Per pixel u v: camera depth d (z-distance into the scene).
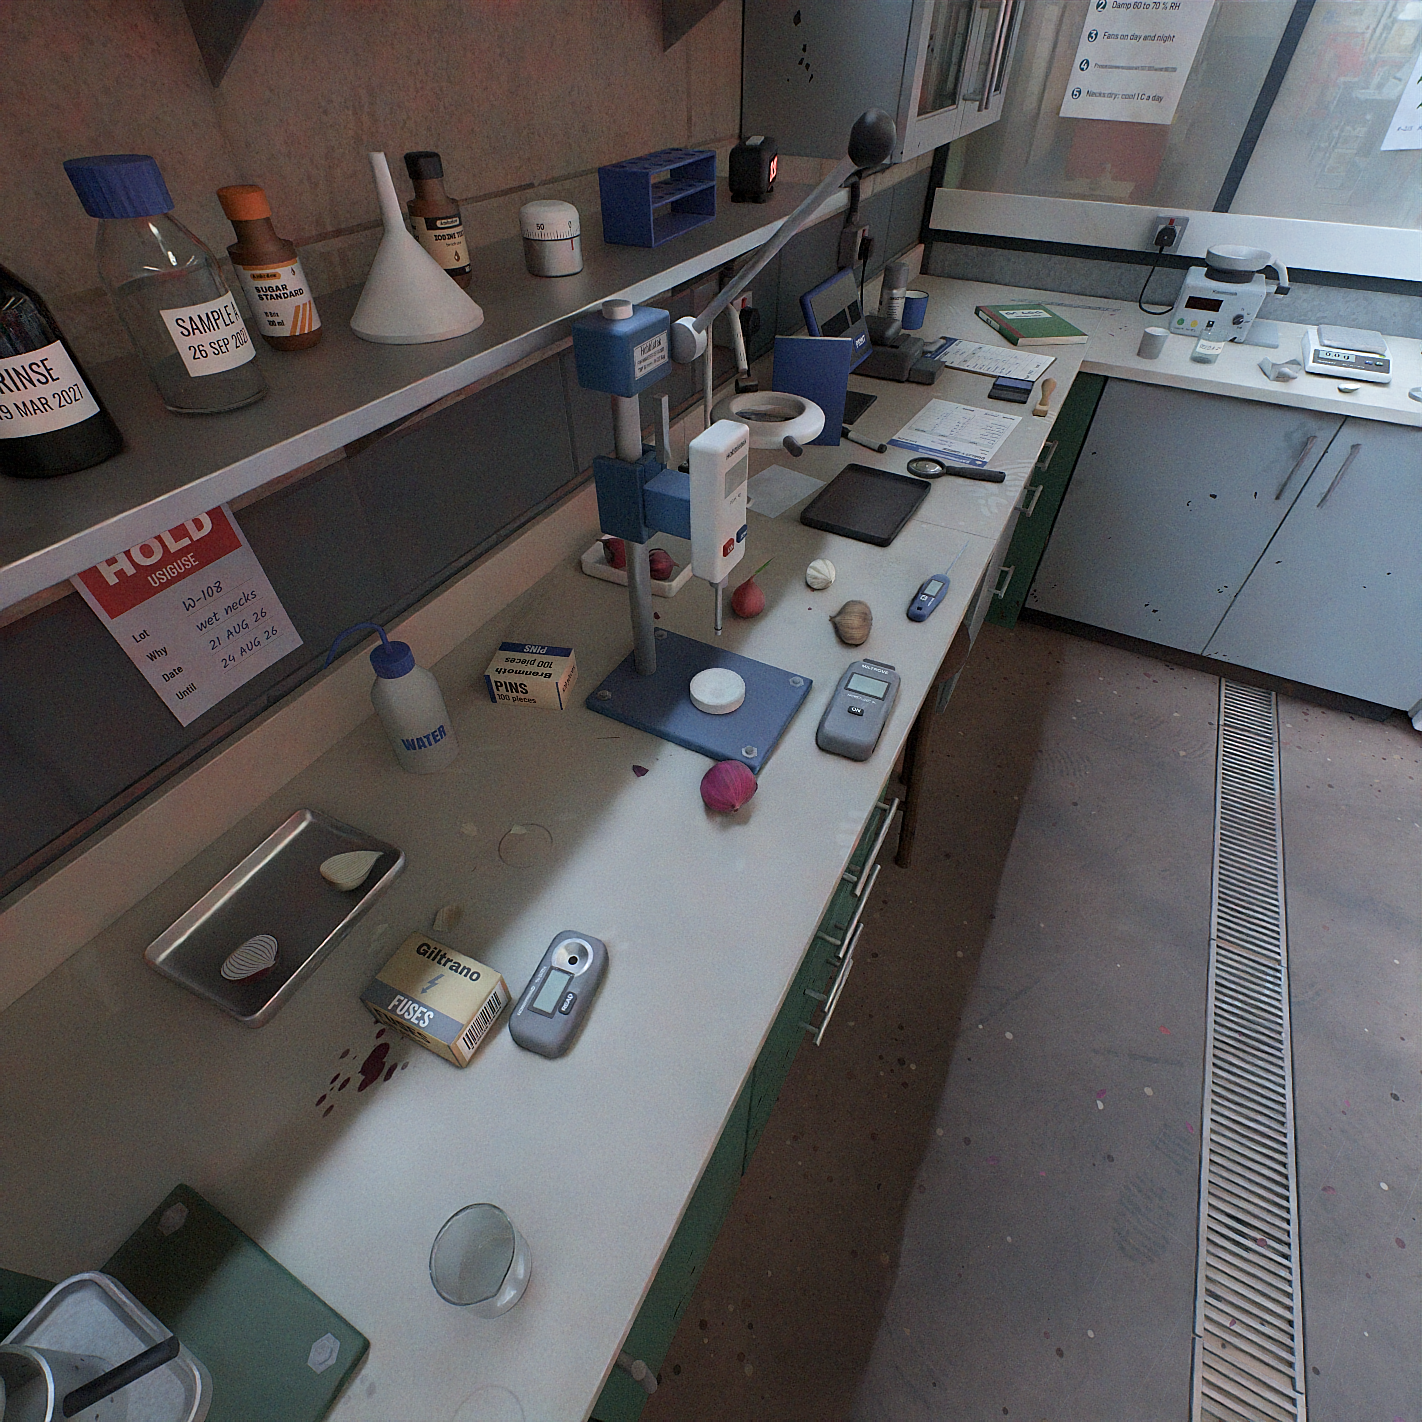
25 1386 0.386
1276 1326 1.204
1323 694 2.249
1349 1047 1.523
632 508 0.783
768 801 0.848
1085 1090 1.461
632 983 0.690
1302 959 1.664
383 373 0.572
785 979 0.693
